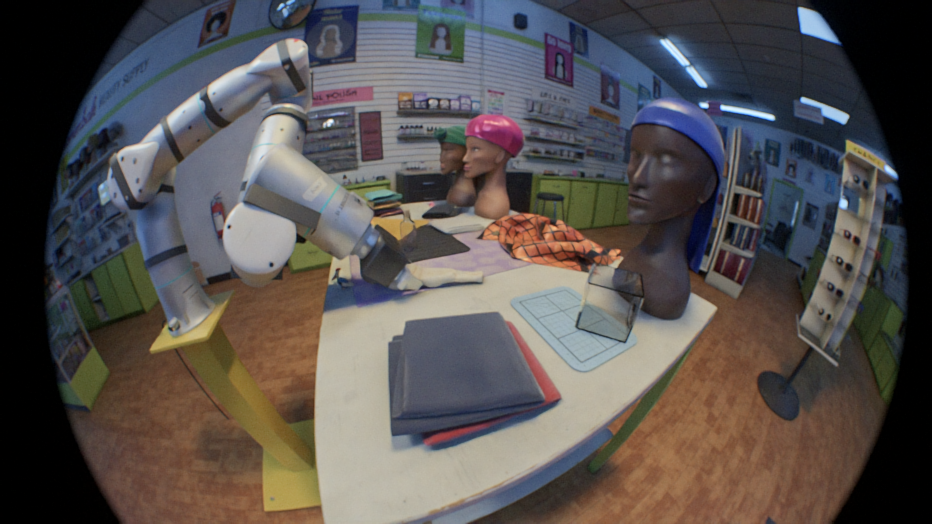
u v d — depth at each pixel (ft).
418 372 0.729
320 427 0.619
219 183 5.468
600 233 11.866
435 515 0.455
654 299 1.145
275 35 4.025
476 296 1.374
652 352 0.930
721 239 6.231
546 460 0.577
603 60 9.670
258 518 1.319
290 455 1.972
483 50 7.548
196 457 1.548
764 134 9.993
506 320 1.103
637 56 10.064
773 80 4.002
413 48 6.569
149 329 3.460
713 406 2.813
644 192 0.962
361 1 4.731
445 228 2.348
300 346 4.360
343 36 5.274
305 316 5.299
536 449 0.608
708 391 3.130
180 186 4.484
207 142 4.559
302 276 7.227
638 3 4.898
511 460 0.581
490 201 2.860
